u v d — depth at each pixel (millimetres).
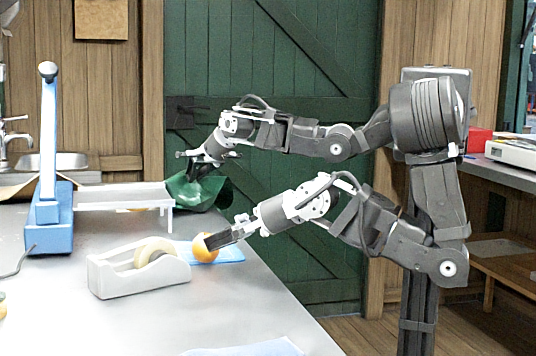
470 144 2370
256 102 2654
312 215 939
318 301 2924
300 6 2653
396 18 2718
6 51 2352
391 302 3070
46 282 957
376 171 2832
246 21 2600
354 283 2962
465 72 974
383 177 2848
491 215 3105
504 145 2102
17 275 982
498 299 3156
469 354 2642
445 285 881
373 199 918
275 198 976
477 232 3141
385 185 2859
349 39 2746
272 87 2687
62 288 935
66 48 2413
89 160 2060
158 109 2496
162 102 2495
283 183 2786
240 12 2585
